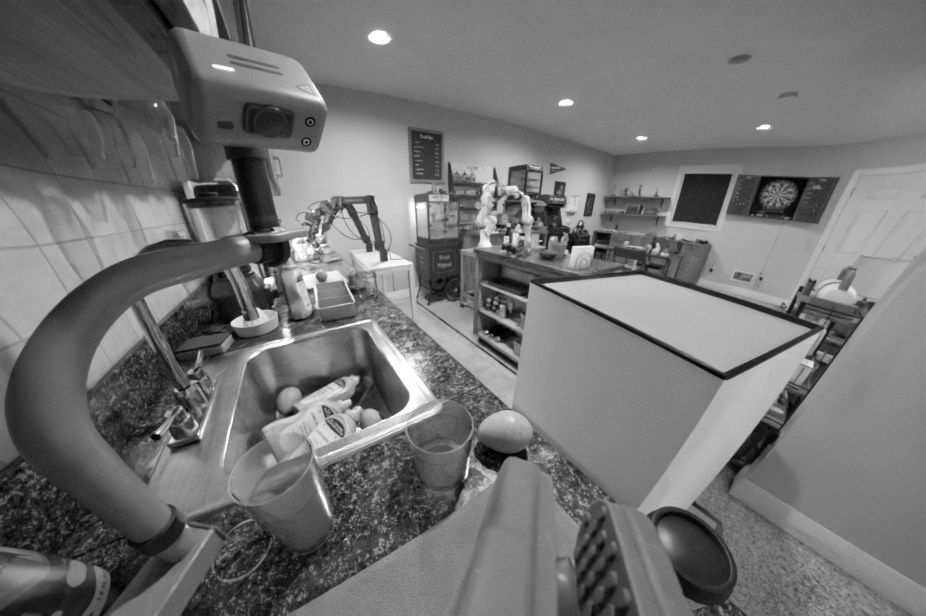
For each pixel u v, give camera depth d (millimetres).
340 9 1236
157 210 593
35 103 289
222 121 137
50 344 96
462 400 446
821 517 777
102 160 398
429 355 581
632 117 2856
